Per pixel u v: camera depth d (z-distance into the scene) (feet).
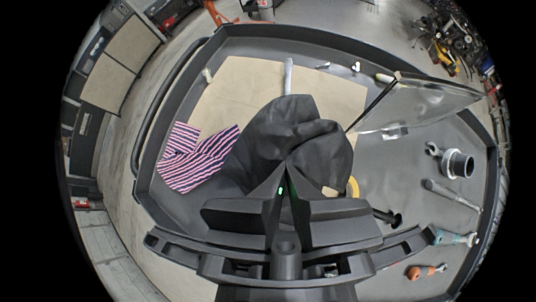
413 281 0.354
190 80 0.767
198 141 0.692
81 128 3.274
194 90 0.787
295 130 0.467
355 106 0.616
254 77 0.727
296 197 0.248
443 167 0.450
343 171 0.487
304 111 0.609
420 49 3.625
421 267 0.349
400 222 0.413
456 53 2.128
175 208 0.636
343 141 0.481
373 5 4.616
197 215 0.611
